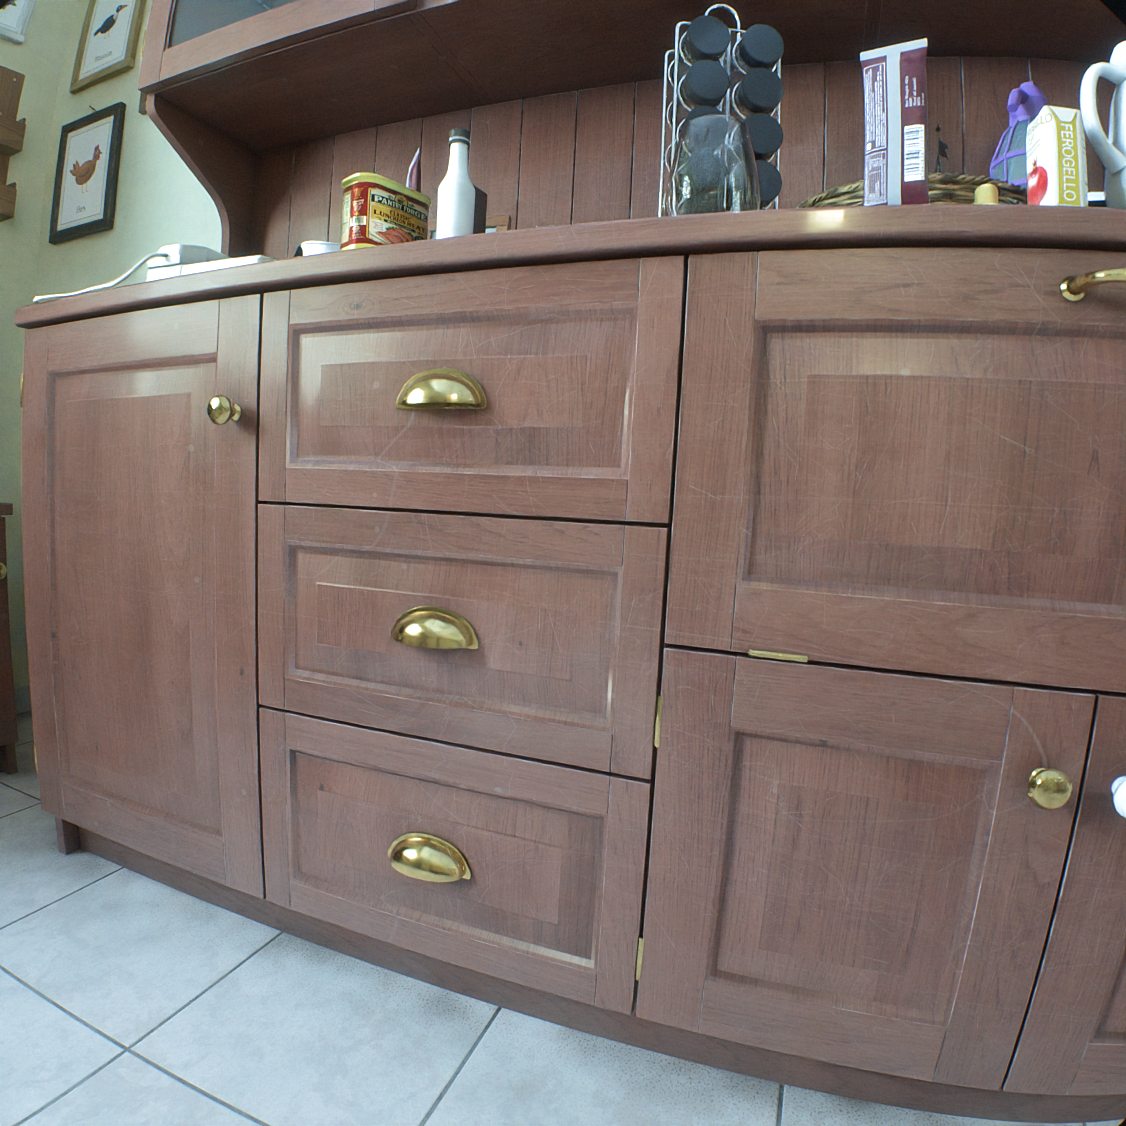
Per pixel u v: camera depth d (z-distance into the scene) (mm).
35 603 939
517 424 652
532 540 656
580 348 626
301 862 806
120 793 918
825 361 555
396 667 728
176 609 833
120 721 892
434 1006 771
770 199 728
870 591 557
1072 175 489
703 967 633
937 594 541
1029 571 516
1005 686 525
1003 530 517
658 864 640
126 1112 563
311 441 742
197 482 806
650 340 600
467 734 700
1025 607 516
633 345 607
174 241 1380
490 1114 620
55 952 780
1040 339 500
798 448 568
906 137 526
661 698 624
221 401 738
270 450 757
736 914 624
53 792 968
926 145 521
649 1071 685
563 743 663
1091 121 498
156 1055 645
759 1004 617
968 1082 552
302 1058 671
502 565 677
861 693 565
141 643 862
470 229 676
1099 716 500
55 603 930
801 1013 603
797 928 600
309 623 764
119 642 878
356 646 740
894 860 566
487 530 672
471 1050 705
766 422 580
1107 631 494
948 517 531
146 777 884
